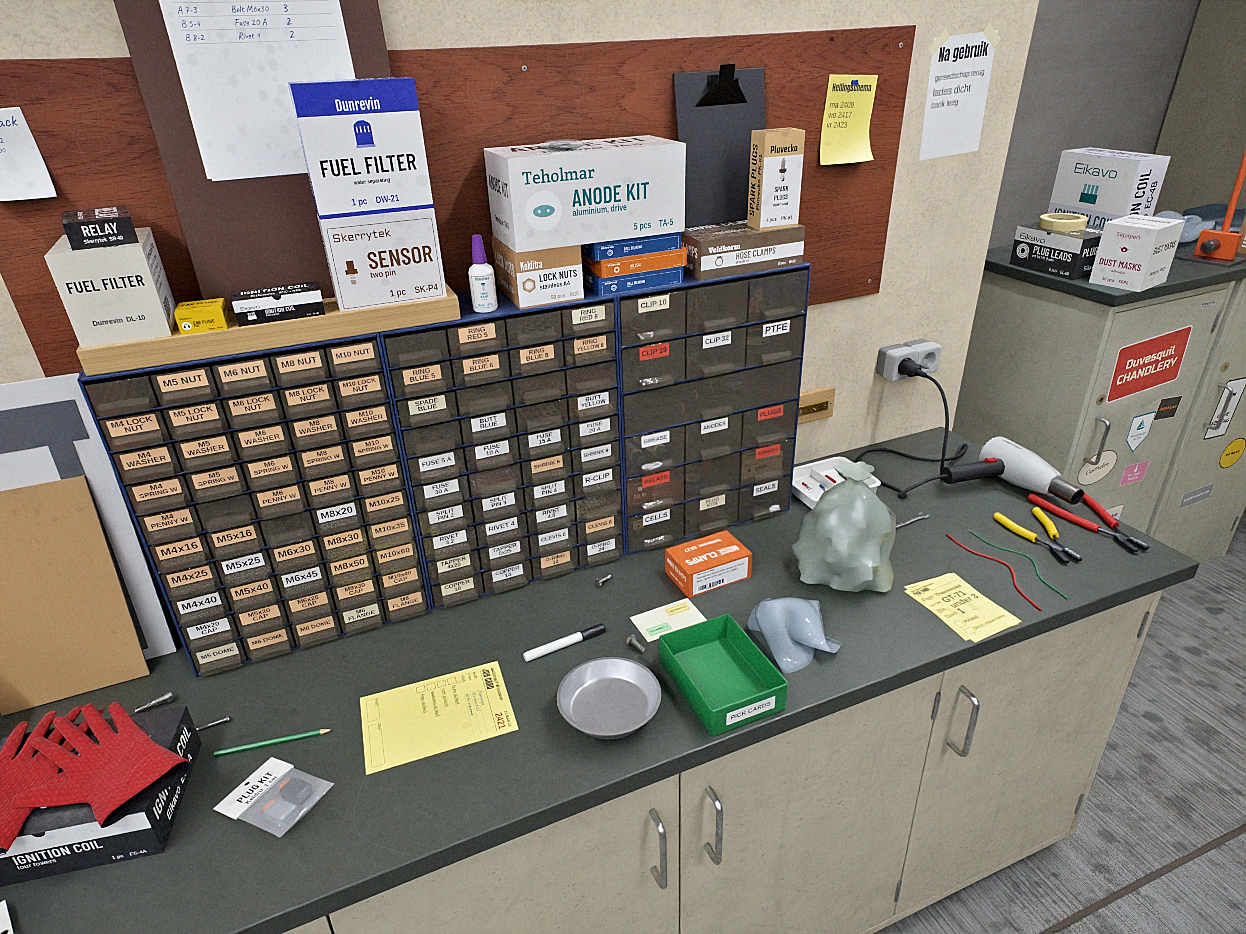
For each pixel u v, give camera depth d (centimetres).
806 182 146.5
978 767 148.7
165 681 123.8
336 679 122.6
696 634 124.2
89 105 101.0
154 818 96.6
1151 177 207.1
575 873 114.0
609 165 115.9
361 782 105.5
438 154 119.2
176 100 102.0
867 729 128.3
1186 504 253.6
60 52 98.5
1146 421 225.3
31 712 119.4
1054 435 220.9
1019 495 162.5
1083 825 188.9
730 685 118.0
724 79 129.2
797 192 130.7
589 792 103.0
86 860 96.0
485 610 135.8
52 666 119.9
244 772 107.8
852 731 126.8
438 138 118.3
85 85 100.0
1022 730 149.2
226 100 103.9
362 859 95.8
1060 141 316.4
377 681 121.8
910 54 143.7
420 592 133.9
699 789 117.3
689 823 120.0
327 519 121.4
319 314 108.8
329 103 99.0
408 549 129.3
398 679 122.0
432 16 112.1
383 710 116.4
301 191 110.4
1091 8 294.7
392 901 101.3
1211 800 194.2
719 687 117.7
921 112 150.9
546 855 109.7
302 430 113.8
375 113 101.4
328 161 101.6
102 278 97.5
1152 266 194.8
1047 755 157.7
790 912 144.1
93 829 94.0
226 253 109.3
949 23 145.1
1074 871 179.1
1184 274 207.2
